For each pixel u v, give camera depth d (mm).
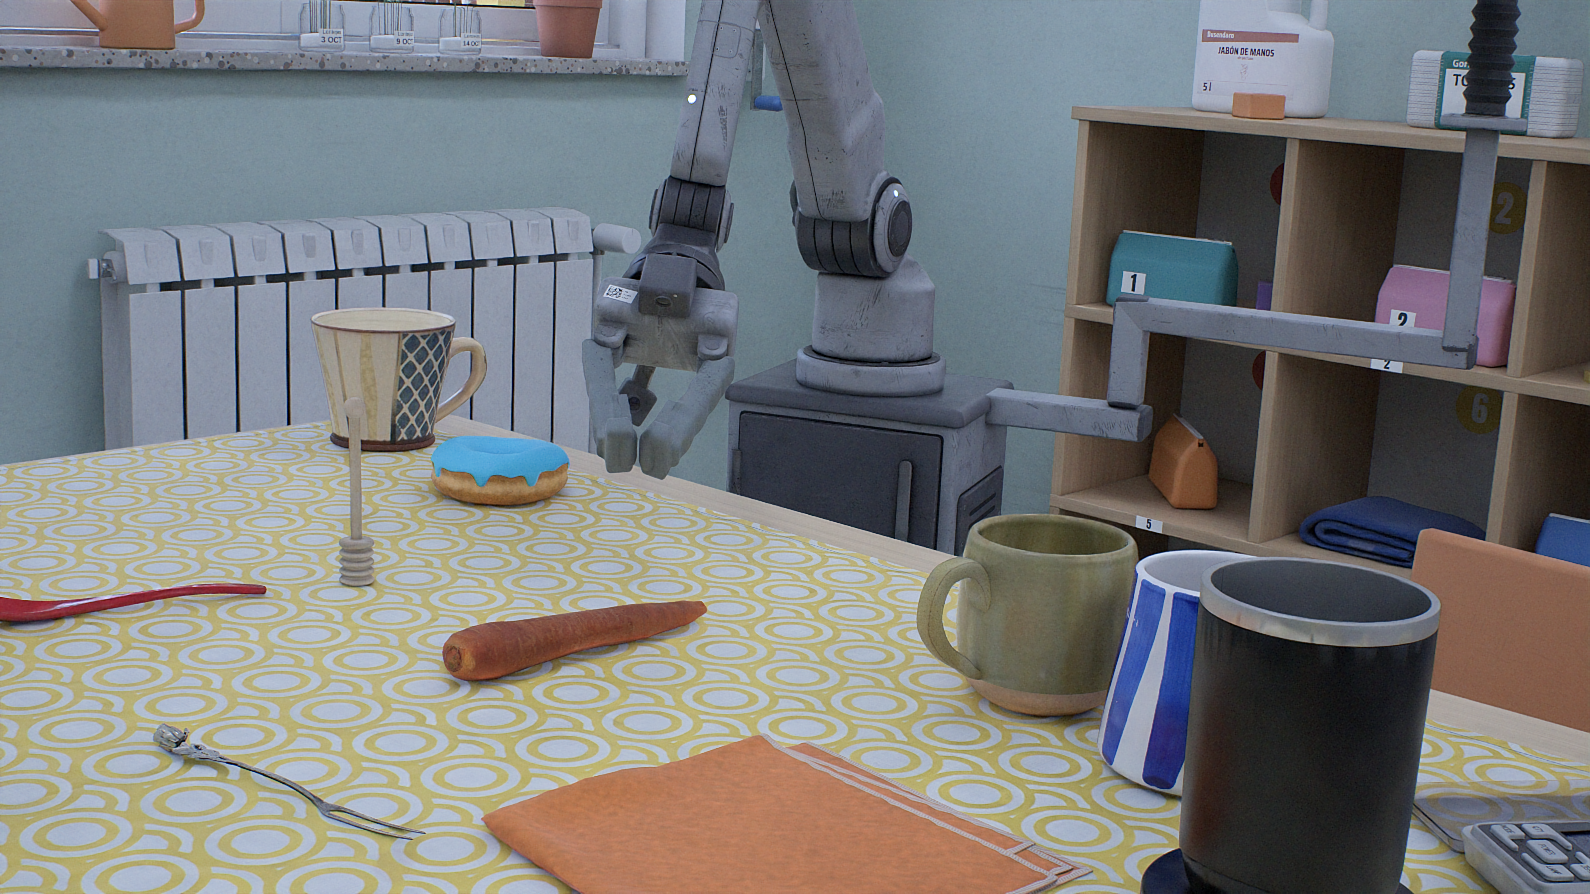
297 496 1297
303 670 958
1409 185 2719
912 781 855
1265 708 664
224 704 906
